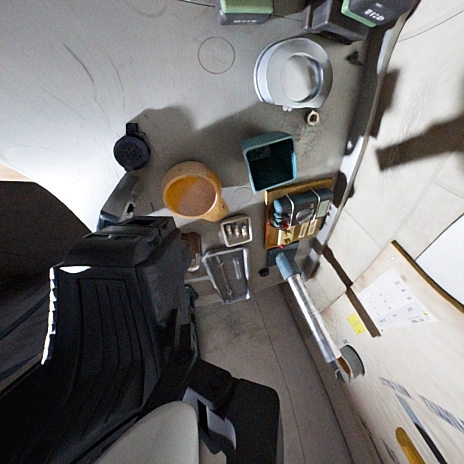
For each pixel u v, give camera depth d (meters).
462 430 0.259
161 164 0.290
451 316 0.219
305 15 0.197
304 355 0.966
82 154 0.219
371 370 0.405
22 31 0.149
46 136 0.191
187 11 0.166
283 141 0.289
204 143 0.296
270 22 0.202
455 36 0.183
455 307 0.213
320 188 0.458
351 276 0.511
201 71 0.222
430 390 0.276
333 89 0.307
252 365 0.915
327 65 0.228
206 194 0.332
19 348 0.957
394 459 0.414
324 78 0.241
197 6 0.166
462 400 0.243
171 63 0.199
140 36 0.166
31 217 0.949
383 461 0.457
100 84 0.179
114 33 0.158
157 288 0.075
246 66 0.238
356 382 0.483
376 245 0.398
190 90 0.234
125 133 0.233
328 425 0.712
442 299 0.225
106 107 0.198
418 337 0.269
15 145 0.190
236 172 0.357
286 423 0.709
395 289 0.322
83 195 0.257
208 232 0.438
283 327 1.147
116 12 0.152
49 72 0.162
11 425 0.061
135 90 0.202
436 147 0.220
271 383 0.825
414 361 0.285
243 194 0.400
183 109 0.248
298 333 1.105
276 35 0.217
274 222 0.446
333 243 0.590
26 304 1.128
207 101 0.254
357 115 0.356
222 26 0.189
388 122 0.303
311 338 0.915
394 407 0.360
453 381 0.242
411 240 0.296
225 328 1.128
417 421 0.319
